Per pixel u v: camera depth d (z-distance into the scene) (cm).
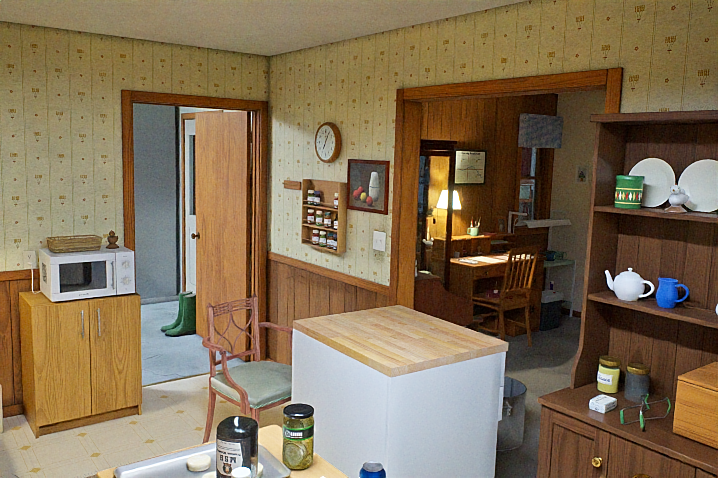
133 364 396.0
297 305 462.2
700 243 226.2
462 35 317.3
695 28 226.7
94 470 334.5
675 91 233.6
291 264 463.6
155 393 441.1
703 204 222.9
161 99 429.4
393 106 363.2
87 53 399.3
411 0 290.8
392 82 362.8
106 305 381.6
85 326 375.6
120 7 323.6
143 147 668.2
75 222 407.1
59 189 399.0
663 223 236.6
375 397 244.3
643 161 240.3
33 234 393.1
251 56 467.3
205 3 309.1
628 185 229.8
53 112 391.6
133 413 404.5
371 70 377.7
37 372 362.6
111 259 381.5
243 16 336.8
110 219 420.1
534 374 502.5
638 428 211.8
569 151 684.6
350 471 261.7
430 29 335.5
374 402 245.0
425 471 252.1
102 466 338.9
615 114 227.0
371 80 378.2
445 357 250.8
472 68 313.1
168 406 419.7
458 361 255.4
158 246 691.0
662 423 216.4
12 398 397.1
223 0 301.7
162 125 677.6
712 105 223.4
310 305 447.6
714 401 197.4
